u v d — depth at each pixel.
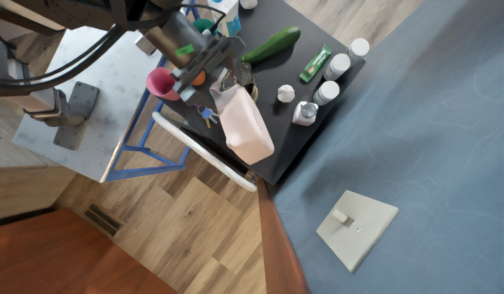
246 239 1.543
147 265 1.535
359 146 0.394
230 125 0.381
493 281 0.114
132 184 1.553
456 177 0.175
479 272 0.122
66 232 1.348
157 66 0.713
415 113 0.298
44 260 1.118
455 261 0.136
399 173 0.242
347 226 0.252
